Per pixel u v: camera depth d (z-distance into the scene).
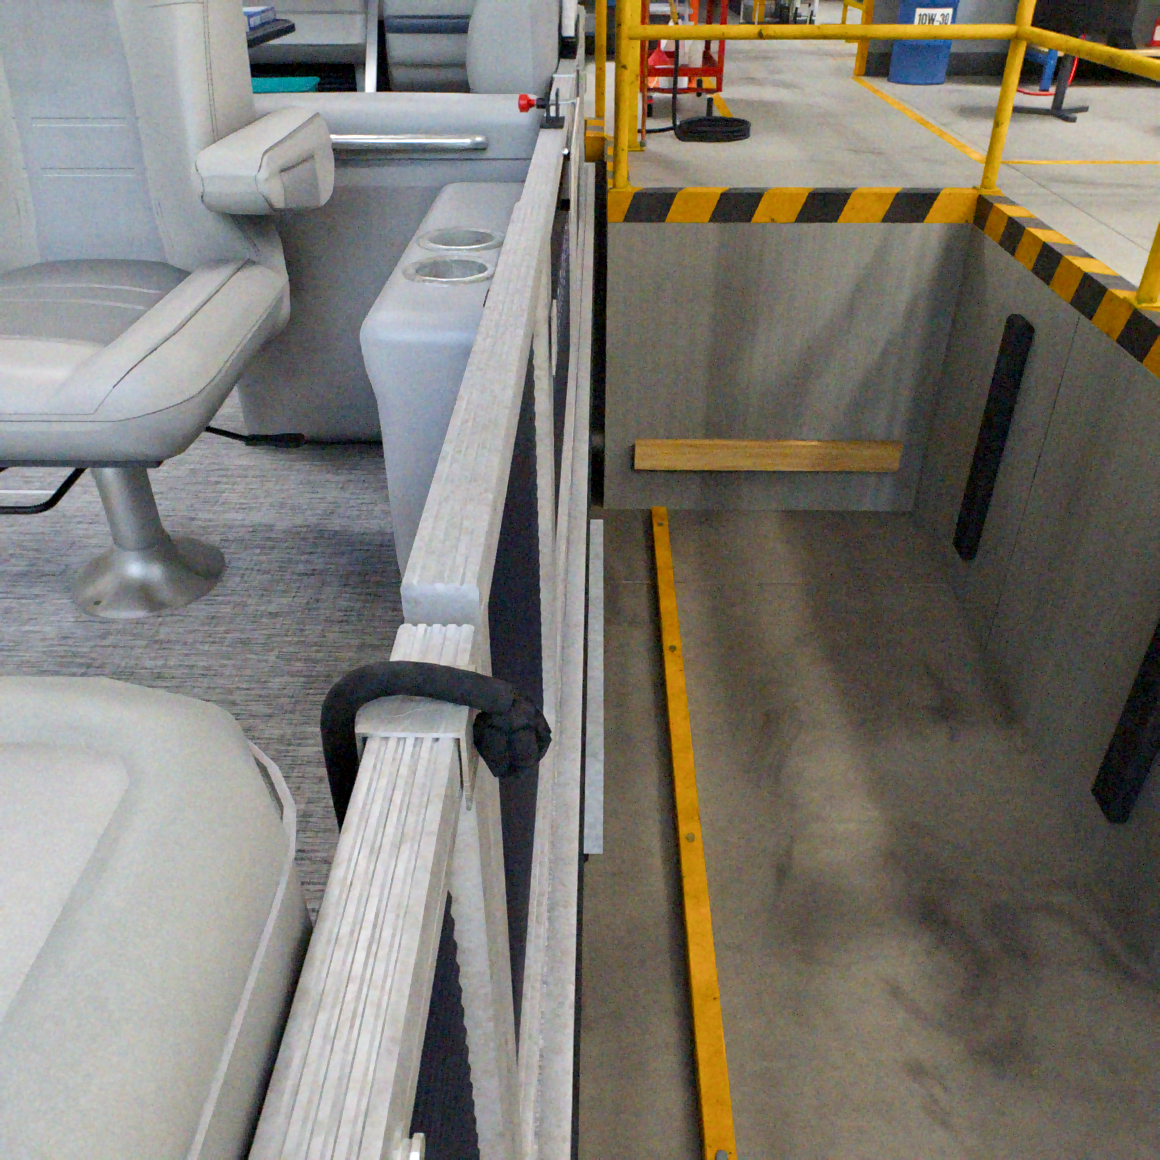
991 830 2.693
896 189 3.480
